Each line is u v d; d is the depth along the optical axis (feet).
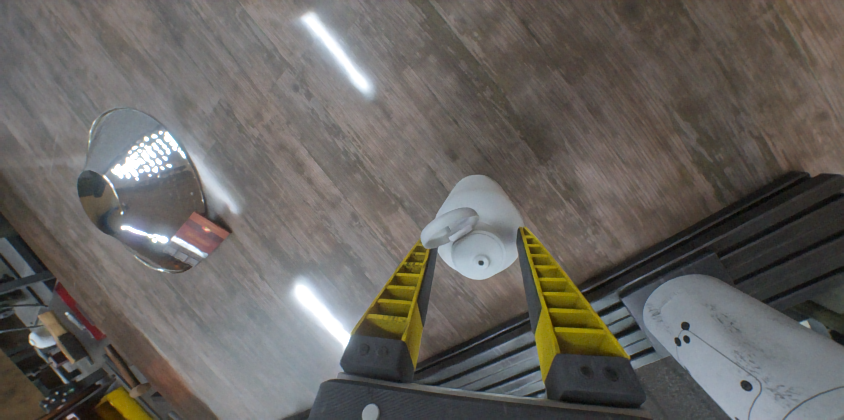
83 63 1.302
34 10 1.285
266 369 1.642
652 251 0.890
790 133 0.728
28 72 1.430
